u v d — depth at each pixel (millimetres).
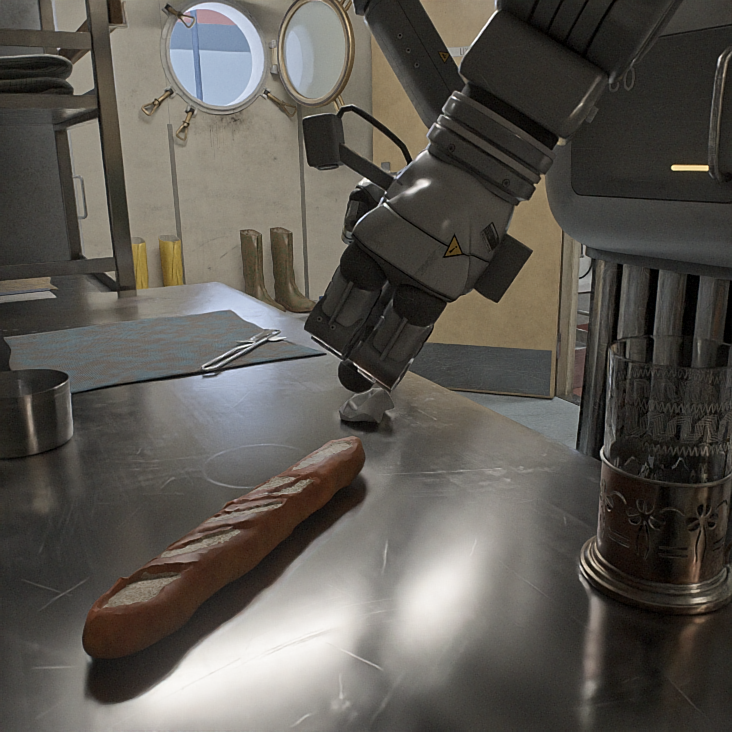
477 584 400
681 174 610
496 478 528
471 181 347
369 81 3588
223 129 3322
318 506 473
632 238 685
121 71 3079
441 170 349
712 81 574
